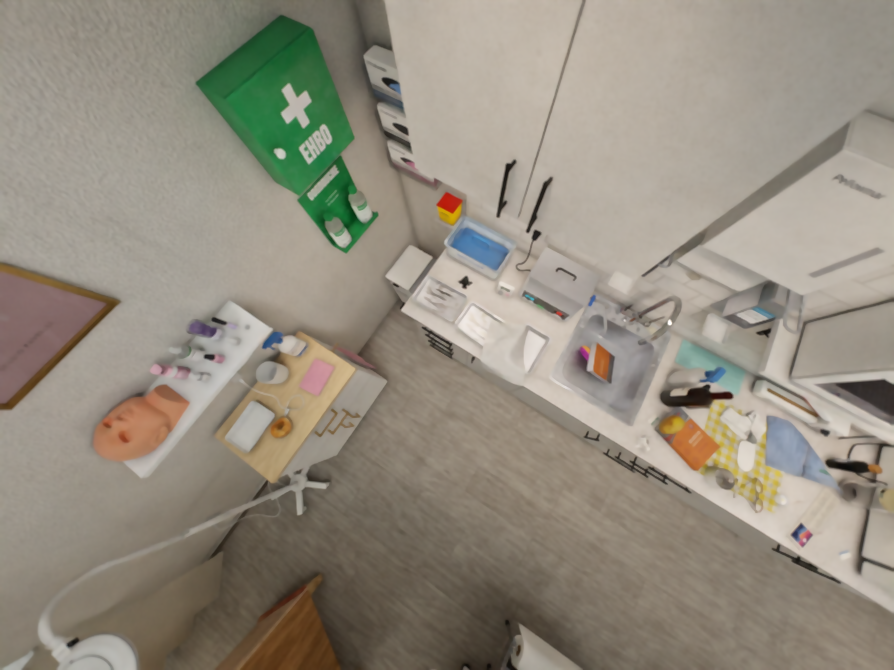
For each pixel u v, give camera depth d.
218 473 1.460
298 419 1.281
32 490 0.771
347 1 0.821
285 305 1.253
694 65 0.351
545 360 1.273
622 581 1.772
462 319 1.329
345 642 1.691
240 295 1.029
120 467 0.966
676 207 0.512
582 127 0.486
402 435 2.028
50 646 0.658
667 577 1.776
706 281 0.982
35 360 0.640
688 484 1.126
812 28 0.283
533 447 2.001
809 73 0.307
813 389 0.817
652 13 0.334
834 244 0.585
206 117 0.686
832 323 0.813
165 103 0.613
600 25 0.367
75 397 0.749
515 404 2.086
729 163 0.415
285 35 0.679
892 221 0.506
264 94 0.674
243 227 0.908
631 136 0.456
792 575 1.773
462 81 0.534
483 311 1.334
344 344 1.926
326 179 1.082
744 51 0.320
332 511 1.892
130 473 1.012
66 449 0.793
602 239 0.672
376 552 1.824
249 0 0.641
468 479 1.944
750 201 0.647
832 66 0.295
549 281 1.135
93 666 0.657
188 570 1.693
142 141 0.613
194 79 0.632
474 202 1.319
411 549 1.828
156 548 0.976
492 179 0.704
